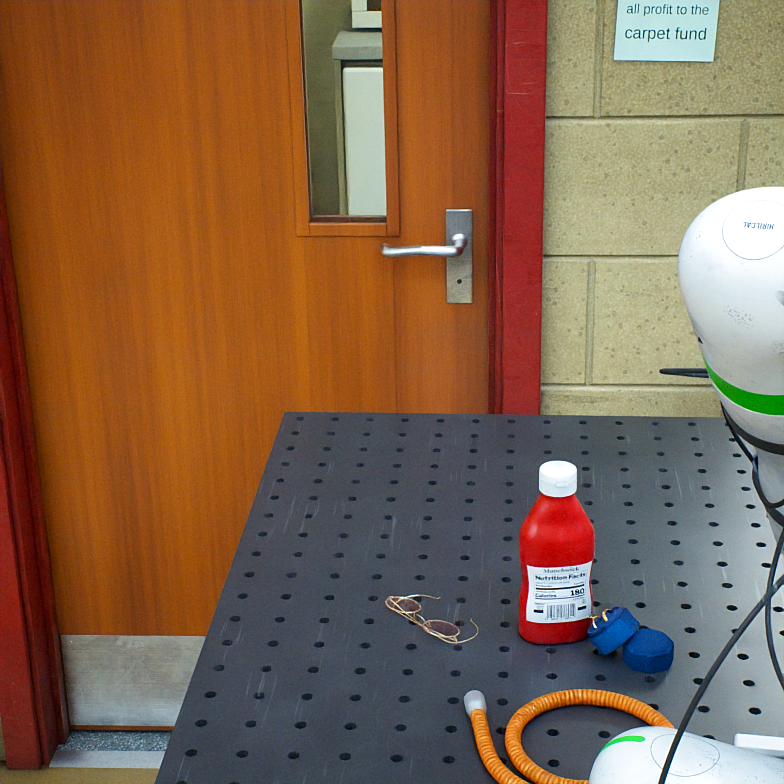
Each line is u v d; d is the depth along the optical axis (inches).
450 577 75.54
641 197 99.94
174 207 105.96
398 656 69.50
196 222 106.28
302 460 87.35
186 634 119.17
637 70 96.86
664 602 73.20
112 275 108.17
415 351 108.94
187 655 119.84
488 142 102.84
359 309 107.98
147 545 116.36
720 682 67.37
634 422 91.04
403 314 107.92
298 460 87.36
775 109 97.26
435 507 82.02
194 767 62.75
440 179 104.01
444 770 62.22
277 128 103.38
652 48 96.17
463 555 77.44
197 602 118.01
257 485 113.84
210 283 107.94
